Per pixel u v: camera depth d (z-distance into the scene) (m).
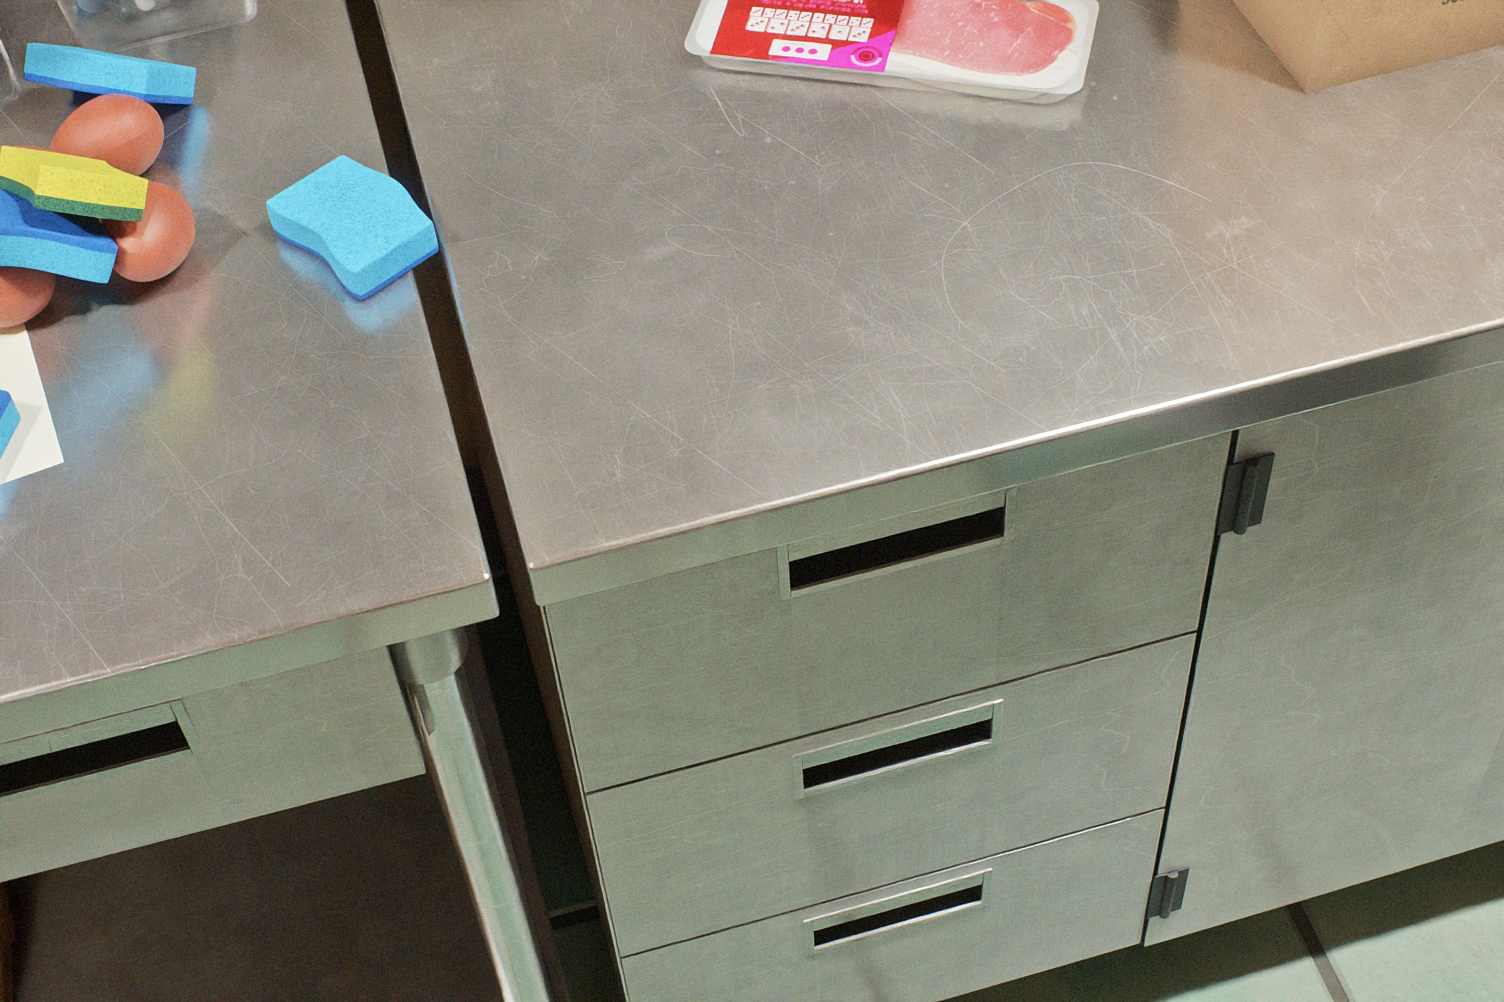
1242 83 1.429
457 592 1.198
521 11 1.532
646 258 1.355
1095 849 1.680
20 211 1.307
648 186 1.399
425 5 1.544
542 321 1.325
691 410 1.268
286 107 1.479
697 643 1.336
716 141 1.424
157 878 1.849
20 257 1.292
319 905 1.822
